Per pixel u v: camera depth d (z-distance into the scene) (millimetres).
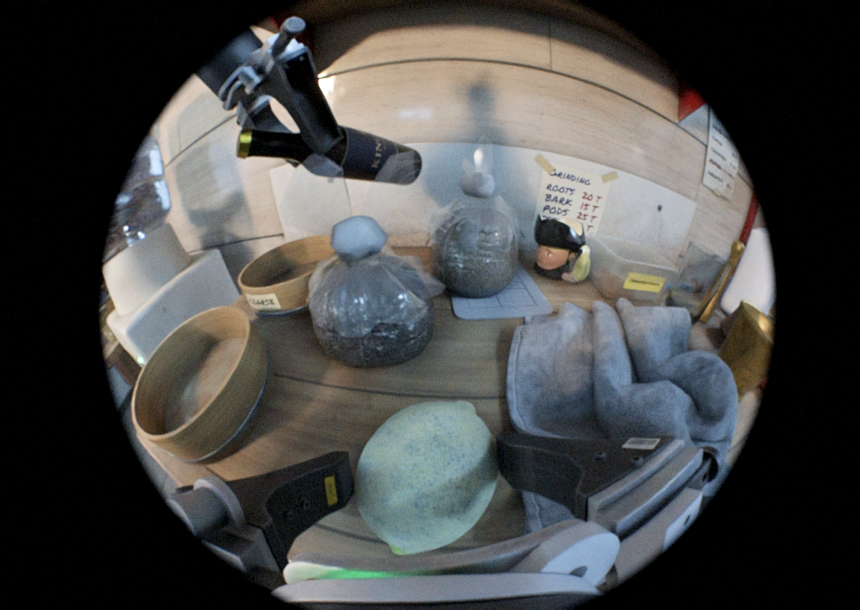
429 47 218
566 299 296
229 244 465
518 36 187
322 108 114
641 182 301
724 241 325
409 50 222
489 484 86
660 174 291
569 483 57
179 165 292
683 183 283
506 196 367
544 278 343
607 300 294
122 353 225
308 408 168
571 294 307
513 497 113
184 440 80
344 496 77
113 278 135
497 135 316
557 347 210
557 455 66
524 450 82
